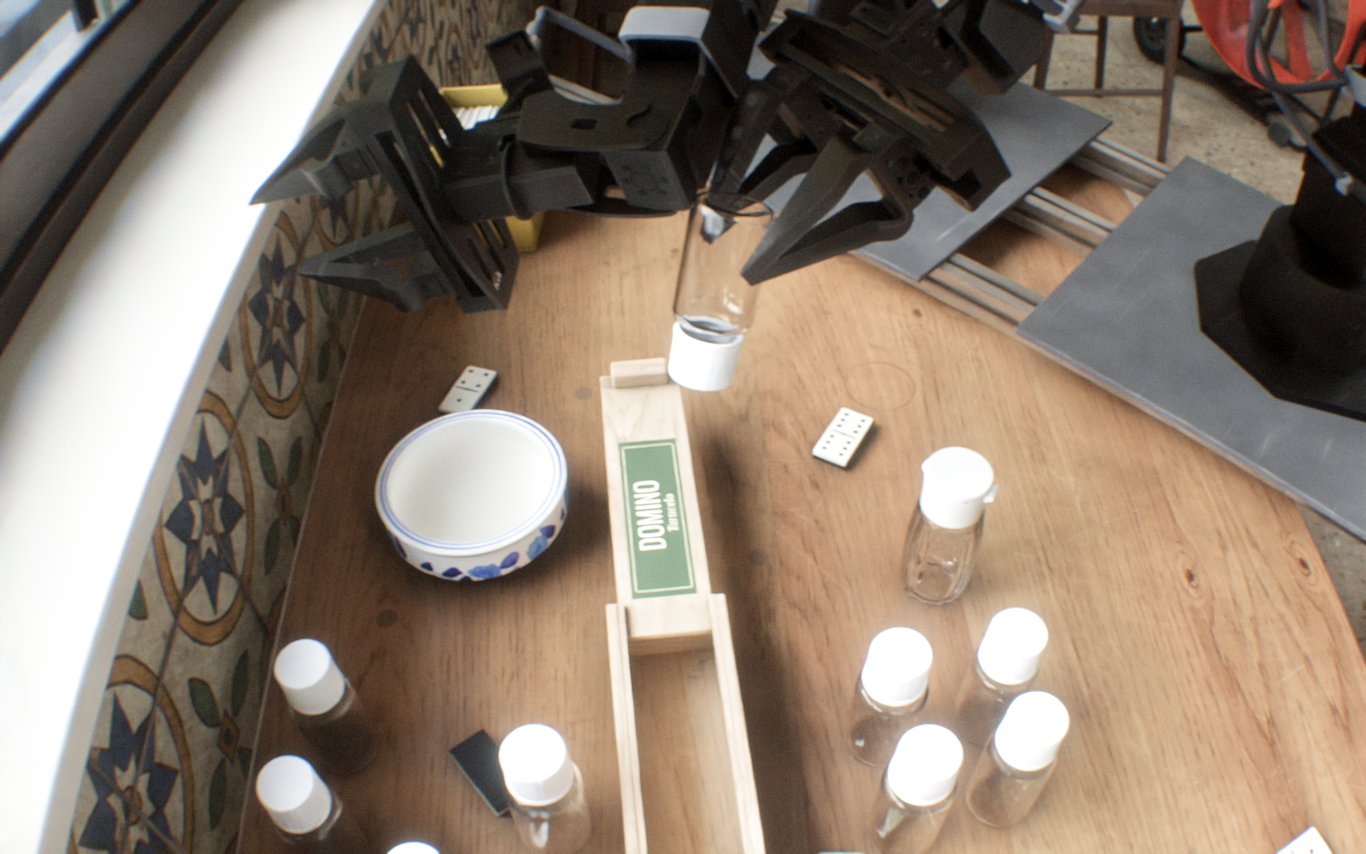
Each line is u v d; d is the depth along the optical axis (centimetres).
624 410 68.7
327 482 71.2
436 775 55.9
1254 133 256.2
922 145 42.1
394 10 108.6
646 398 69.4
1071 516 67.5
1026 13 43.3
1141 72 278.8
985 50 44.9
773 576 65.0
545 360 79.2
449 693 59.6
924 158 44.7
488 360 79.4
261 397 72.1
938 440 72.6
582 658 61.2
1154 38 279.5
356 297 96.9
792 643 61.6
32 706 38.4
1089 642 60.6
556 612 63.5
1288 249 69.1
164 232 62.7
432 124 49.4
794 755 56.5
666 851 52.1
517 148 50.2
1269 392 70.1
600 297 84.3
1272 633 60.0
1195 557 64.6
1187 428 68.2
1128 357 72.9
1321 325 68.1
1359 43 215.0
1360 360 69.7
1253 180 237.9
